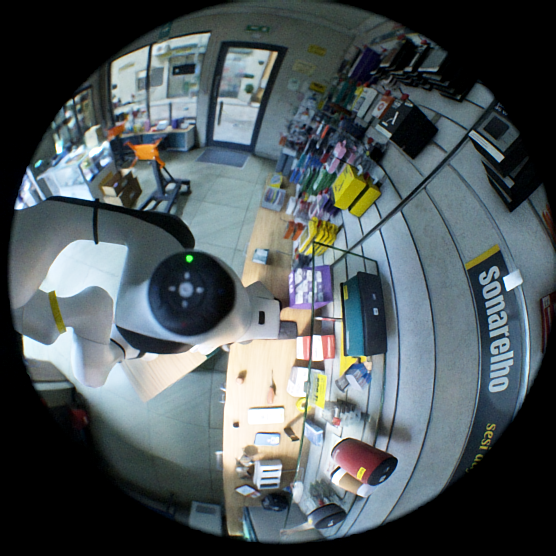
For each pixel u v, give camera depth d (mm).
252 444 396
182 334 97
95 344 171
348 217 654
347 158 588
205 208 1815
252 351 576
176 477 438
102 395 596
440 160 217
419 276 296
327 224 706
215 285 116
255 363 559
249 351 573
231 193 2029
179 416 870
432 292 254
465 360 135
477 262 153
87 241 1098
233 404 464
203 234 1670
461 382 122
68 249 914
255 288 321
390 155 404
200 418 929
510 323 66
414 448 120
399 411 218
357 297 300
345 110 644
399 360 292
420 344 249
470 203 163
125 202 1343
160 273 104
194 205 1787
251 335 233
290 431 431
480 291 141
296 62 998
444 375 164
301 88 1415
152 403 829
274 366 573
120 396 707
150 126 1581
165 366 468
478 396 72
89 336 162
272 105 1719
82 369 118
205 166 2144
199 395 1033
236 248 1719
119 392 722
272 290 703
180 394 977
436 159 230
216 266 123
